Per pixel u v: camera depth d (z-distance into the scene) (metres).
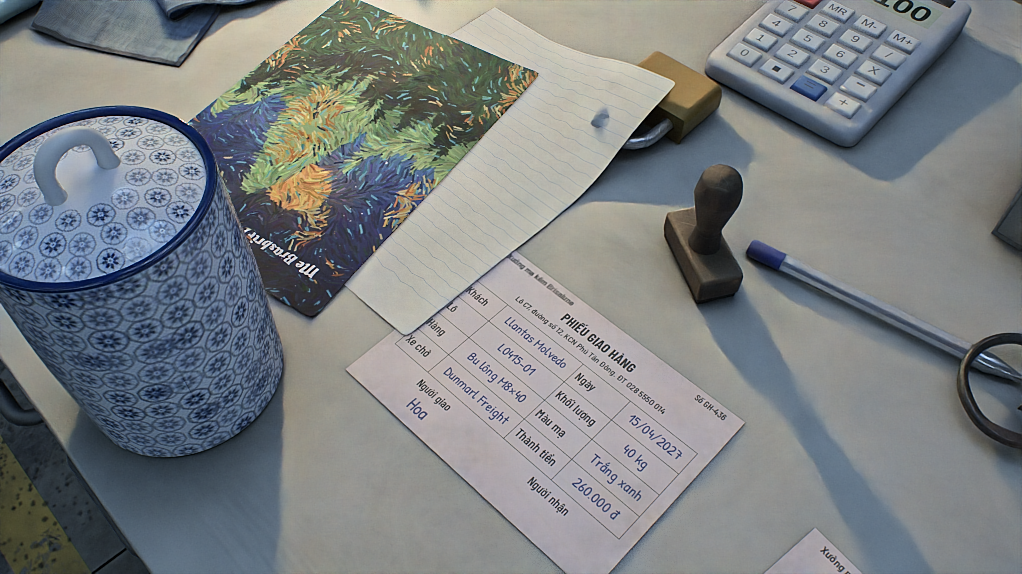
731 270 0.425
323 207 0.470
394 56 0.544
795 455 0.387
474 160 0.492
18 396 1.261
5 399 0.512
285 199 0.473
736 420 0.396
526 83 0.528
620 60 0.544
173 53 0.545
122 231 0.300
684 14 0.571
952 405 0.402
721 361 0.416
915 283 0.443
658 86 0.493
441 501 0.374
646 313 0.432
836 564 0.358
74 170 0.312
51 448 1.213
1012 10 0.574
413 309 0.432
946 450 0.389
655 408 0.400
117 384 0.333
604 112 0.495
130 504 0.373
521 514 0.370
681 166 0.491
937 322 0.429
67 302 0.293
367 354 0.417
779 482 0.380
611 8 0.575
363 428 0.395
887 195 0.478
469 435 0.392
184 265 0.307
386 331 0.425
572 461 0.384
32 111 0.516
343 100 0.519
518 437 0.391
